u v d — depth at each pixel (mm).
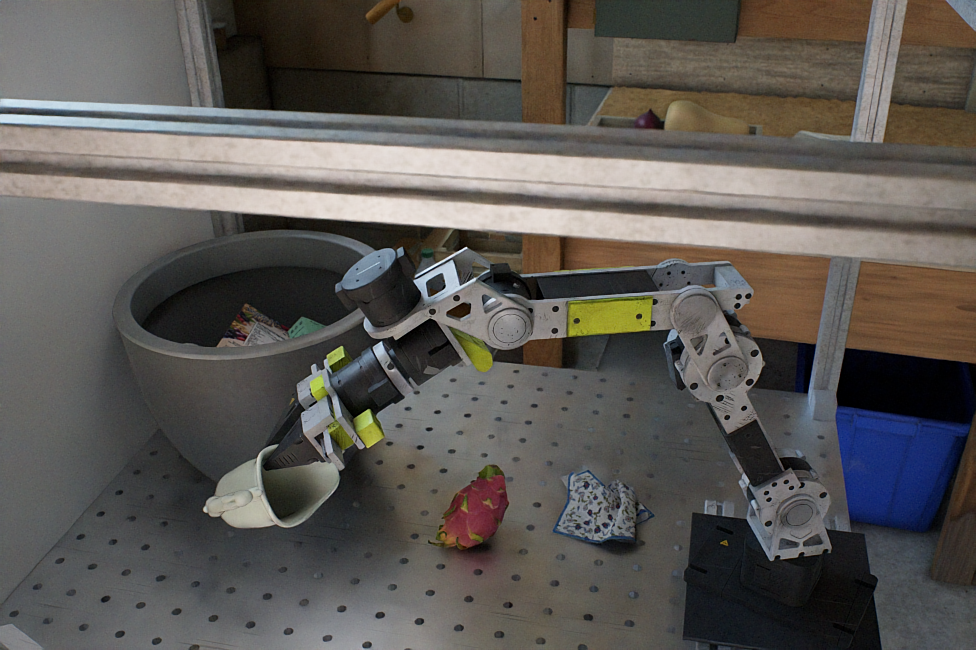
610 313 920
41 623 1214
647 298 919
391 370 921
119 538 1353
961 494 2175
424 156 426
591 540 1329
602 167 410
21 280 1225
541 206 426
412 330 930
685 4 1783
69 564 1308
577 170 413
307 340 1240
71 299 1329
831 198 394
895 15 1284
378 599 1243
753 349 972
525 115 2028
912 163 393
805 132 2620
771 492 1063
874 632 1116
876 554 2394
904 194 386
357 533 1355
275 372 1238
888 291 2033
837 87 2943
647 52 3053
